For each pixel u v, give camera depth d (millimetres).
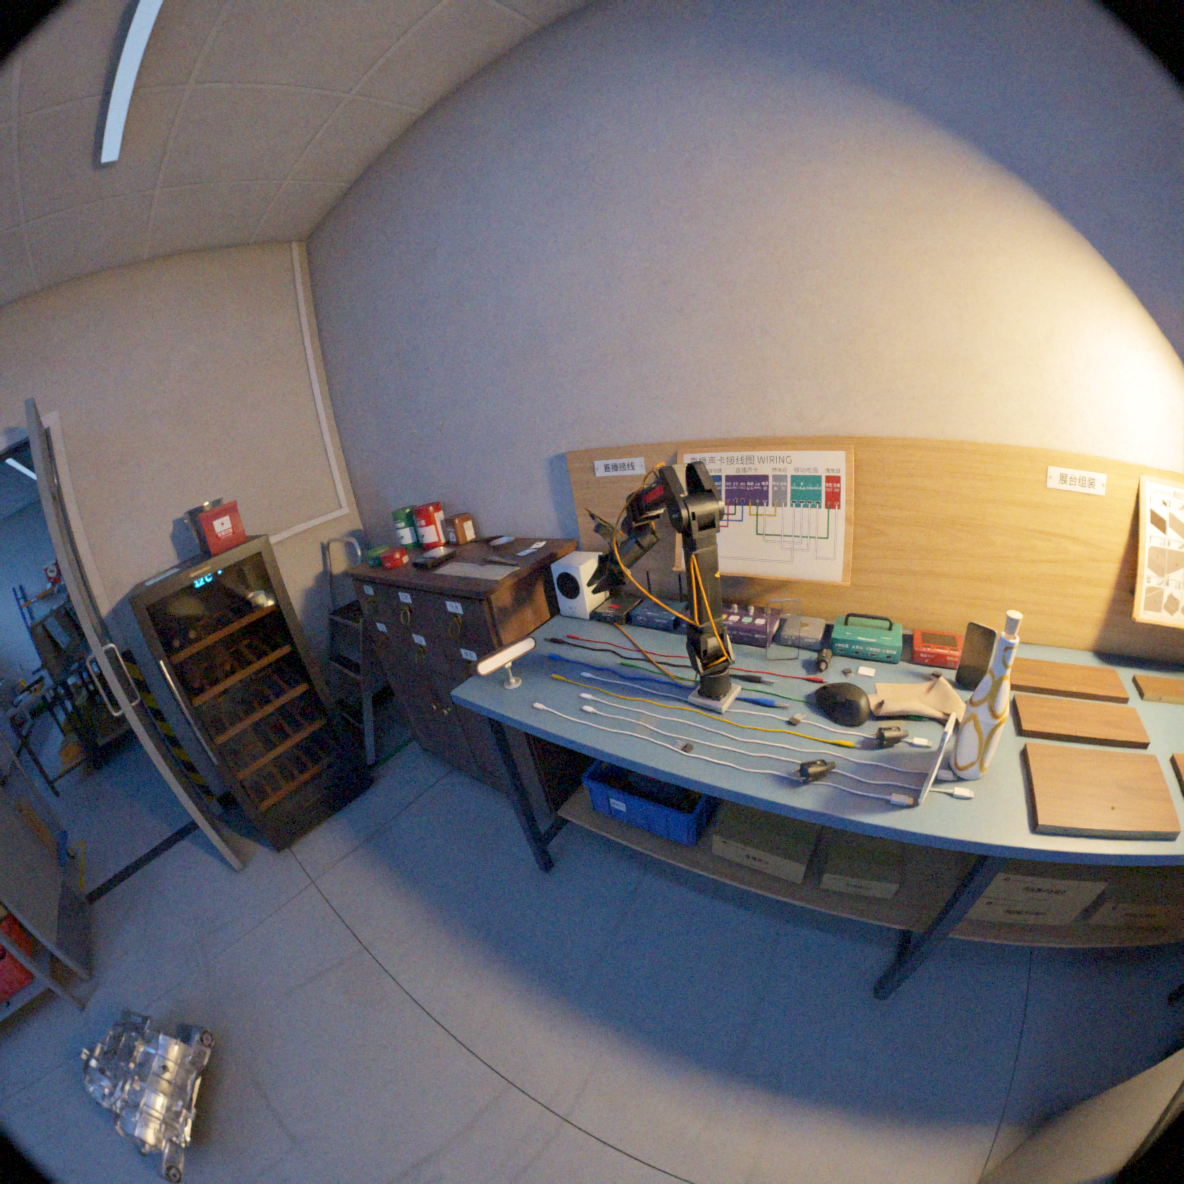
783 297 831
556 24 634
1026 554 696
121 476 1275
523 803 1261
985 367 623
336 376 1994
